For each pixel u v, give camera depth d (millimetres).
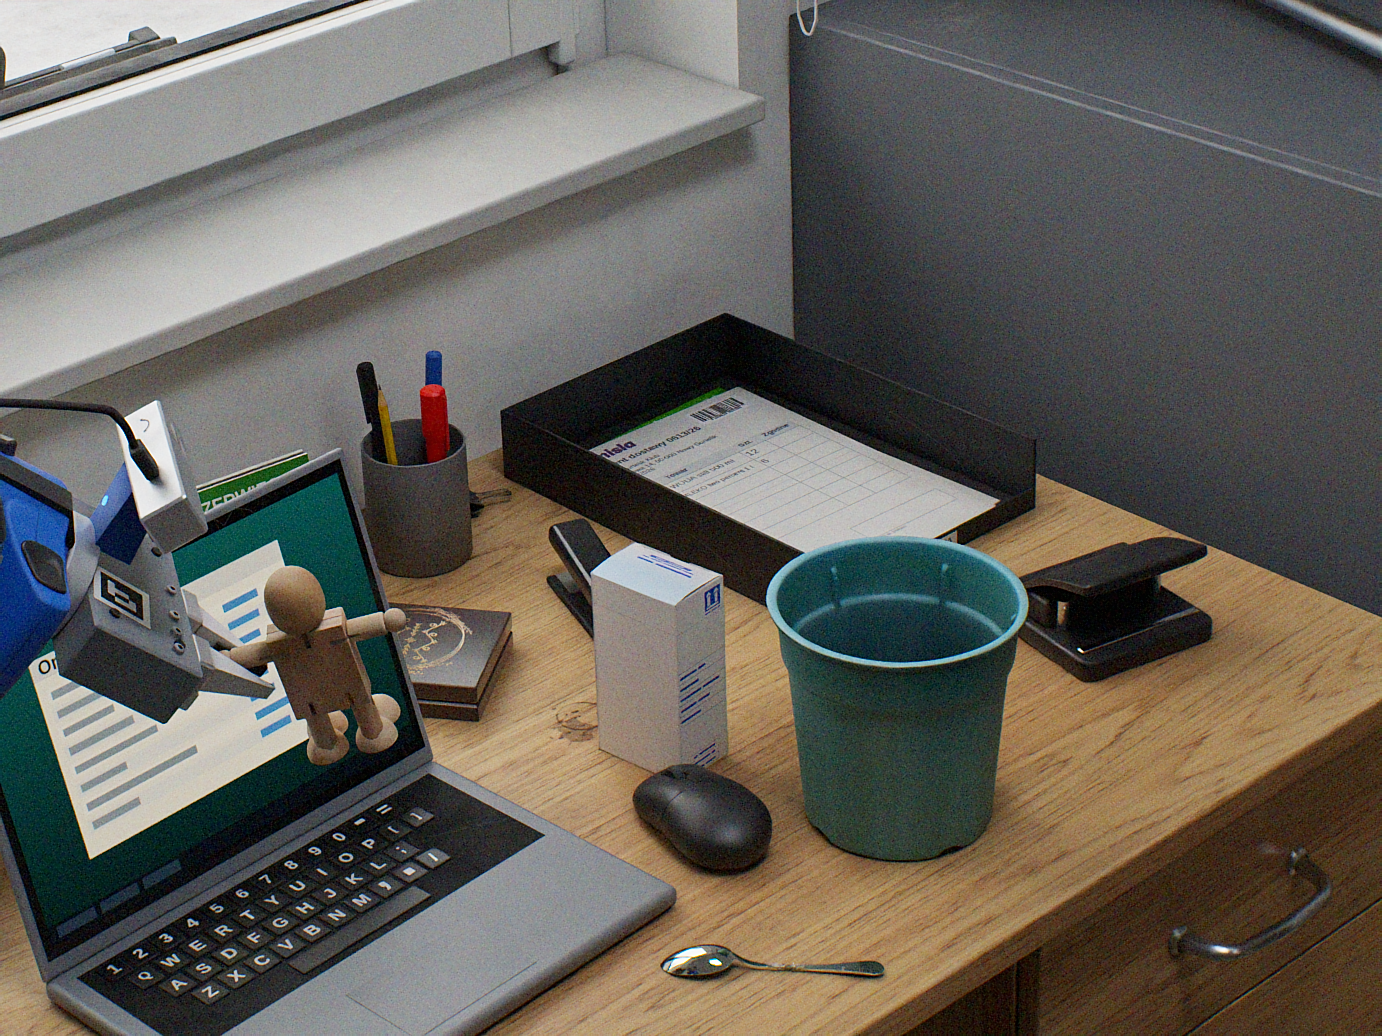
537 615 2315
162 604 1555
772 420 2566
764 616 2293
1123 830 2019
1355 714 2125
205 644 1565
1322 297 2290
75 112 2382
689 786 2033
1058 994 2019
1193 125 2363
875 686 1936
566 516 2451
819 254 2704
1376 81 2418
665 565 2087
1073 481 2547
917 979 1893
